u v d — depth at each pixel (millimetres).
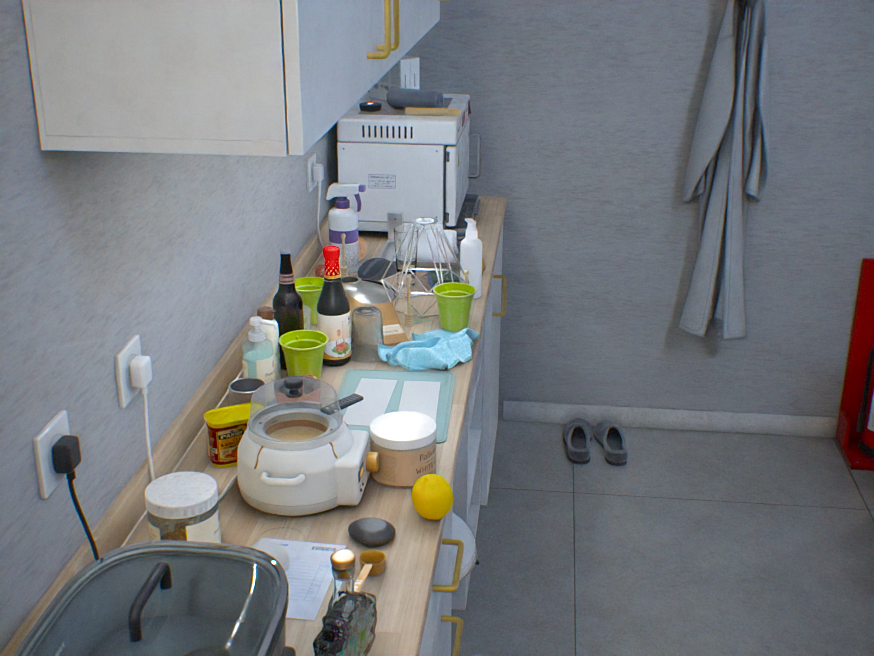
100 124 1302
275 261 2483
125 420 1633
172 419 1840
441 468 1809
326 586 1499
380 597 1477
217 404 2025
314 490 1637
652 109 3502
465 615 2885
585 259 3707
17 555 1313
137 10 1248
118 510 1571
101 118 1300
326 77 1398
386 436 1727
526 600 2948
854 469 3620
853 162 3493
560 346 3831
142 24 1254
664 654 2740
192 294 1915
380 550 1583
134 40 1261
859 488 3510
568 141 3569
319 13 1342
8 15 1235
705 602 2942
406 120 2891
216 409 1824
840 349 3722
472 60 3509
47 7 1259
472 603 2934
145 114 1292
